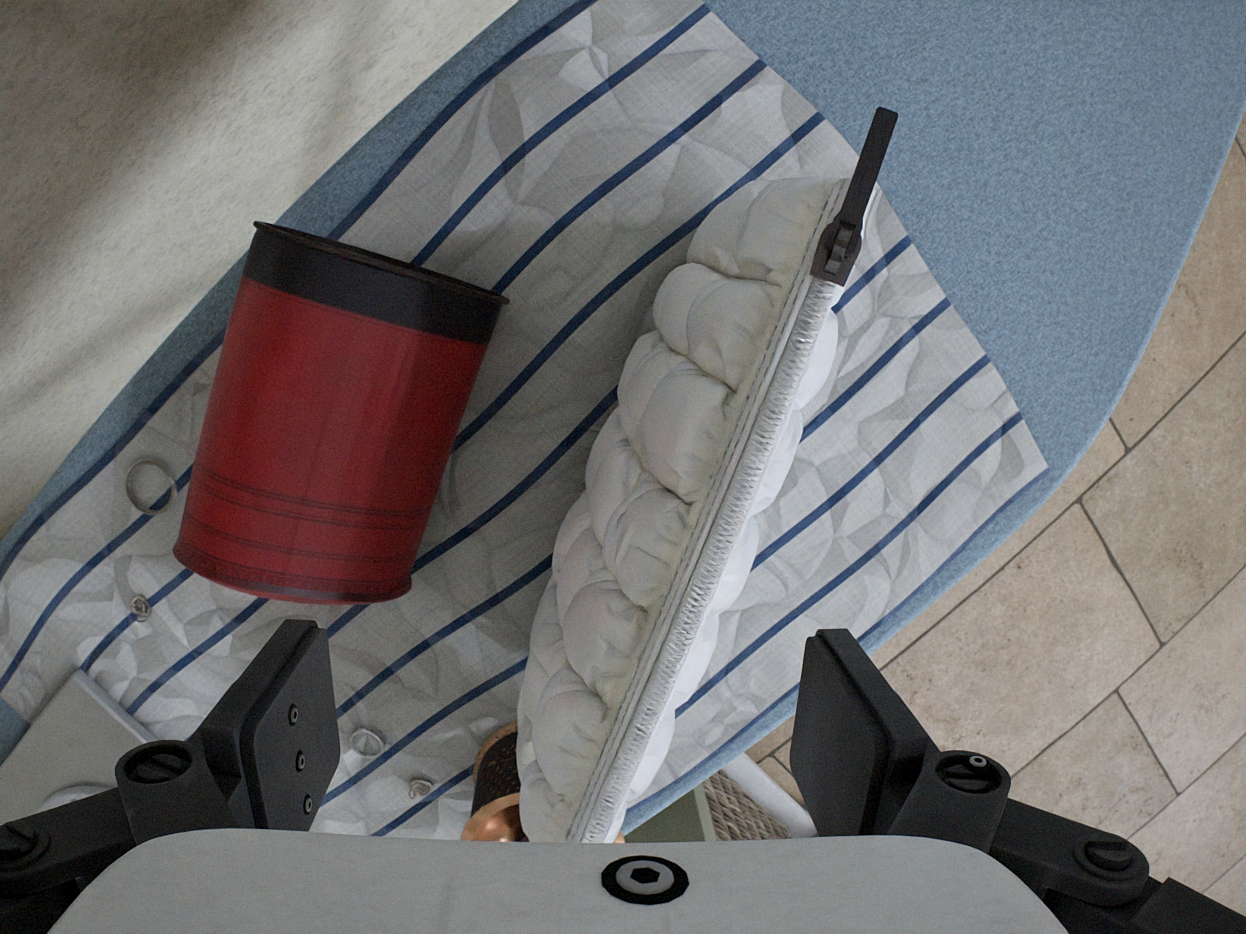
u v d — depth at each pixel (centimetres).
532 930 6.0
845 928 6.1
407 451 32.4
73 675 38.2
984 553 40.1
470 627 39.5
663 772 41.9
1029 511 39.6
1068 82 34.4
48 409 63.3
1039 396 38.1
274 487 29.9
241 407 28.8
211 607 38.7
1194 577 139.6
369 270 28.6
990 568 136.2
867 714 11.0
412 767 41.3
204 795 8.6
